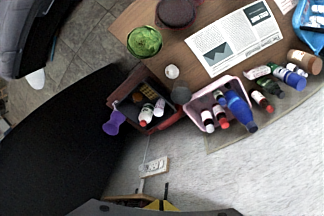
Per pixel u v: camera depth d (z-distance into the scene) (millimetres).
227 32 372
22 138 332
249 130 332
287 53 363
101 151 629
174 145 692
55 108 535
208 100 545
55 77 1345
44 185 314
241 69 448
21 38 559
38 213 222
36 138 389
